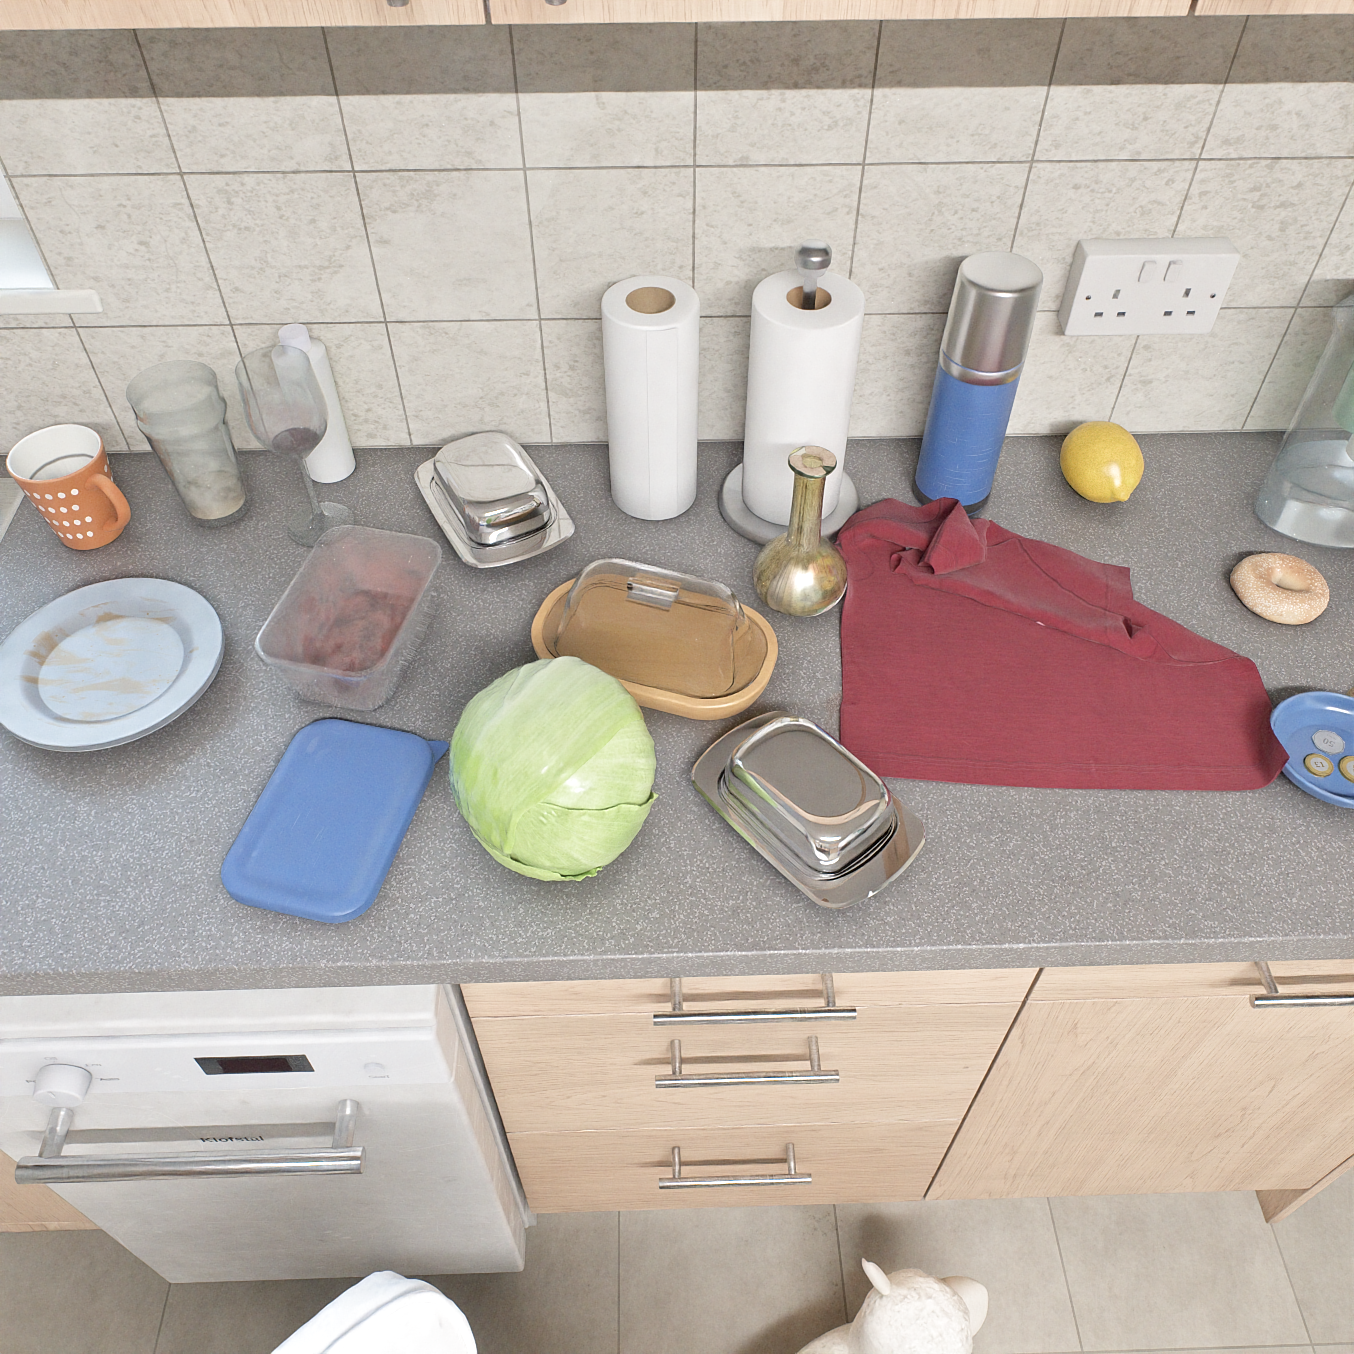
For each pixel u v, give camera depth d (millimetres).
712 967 895
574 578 1141
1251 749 1001
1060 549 1151
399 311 1148
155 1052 932
